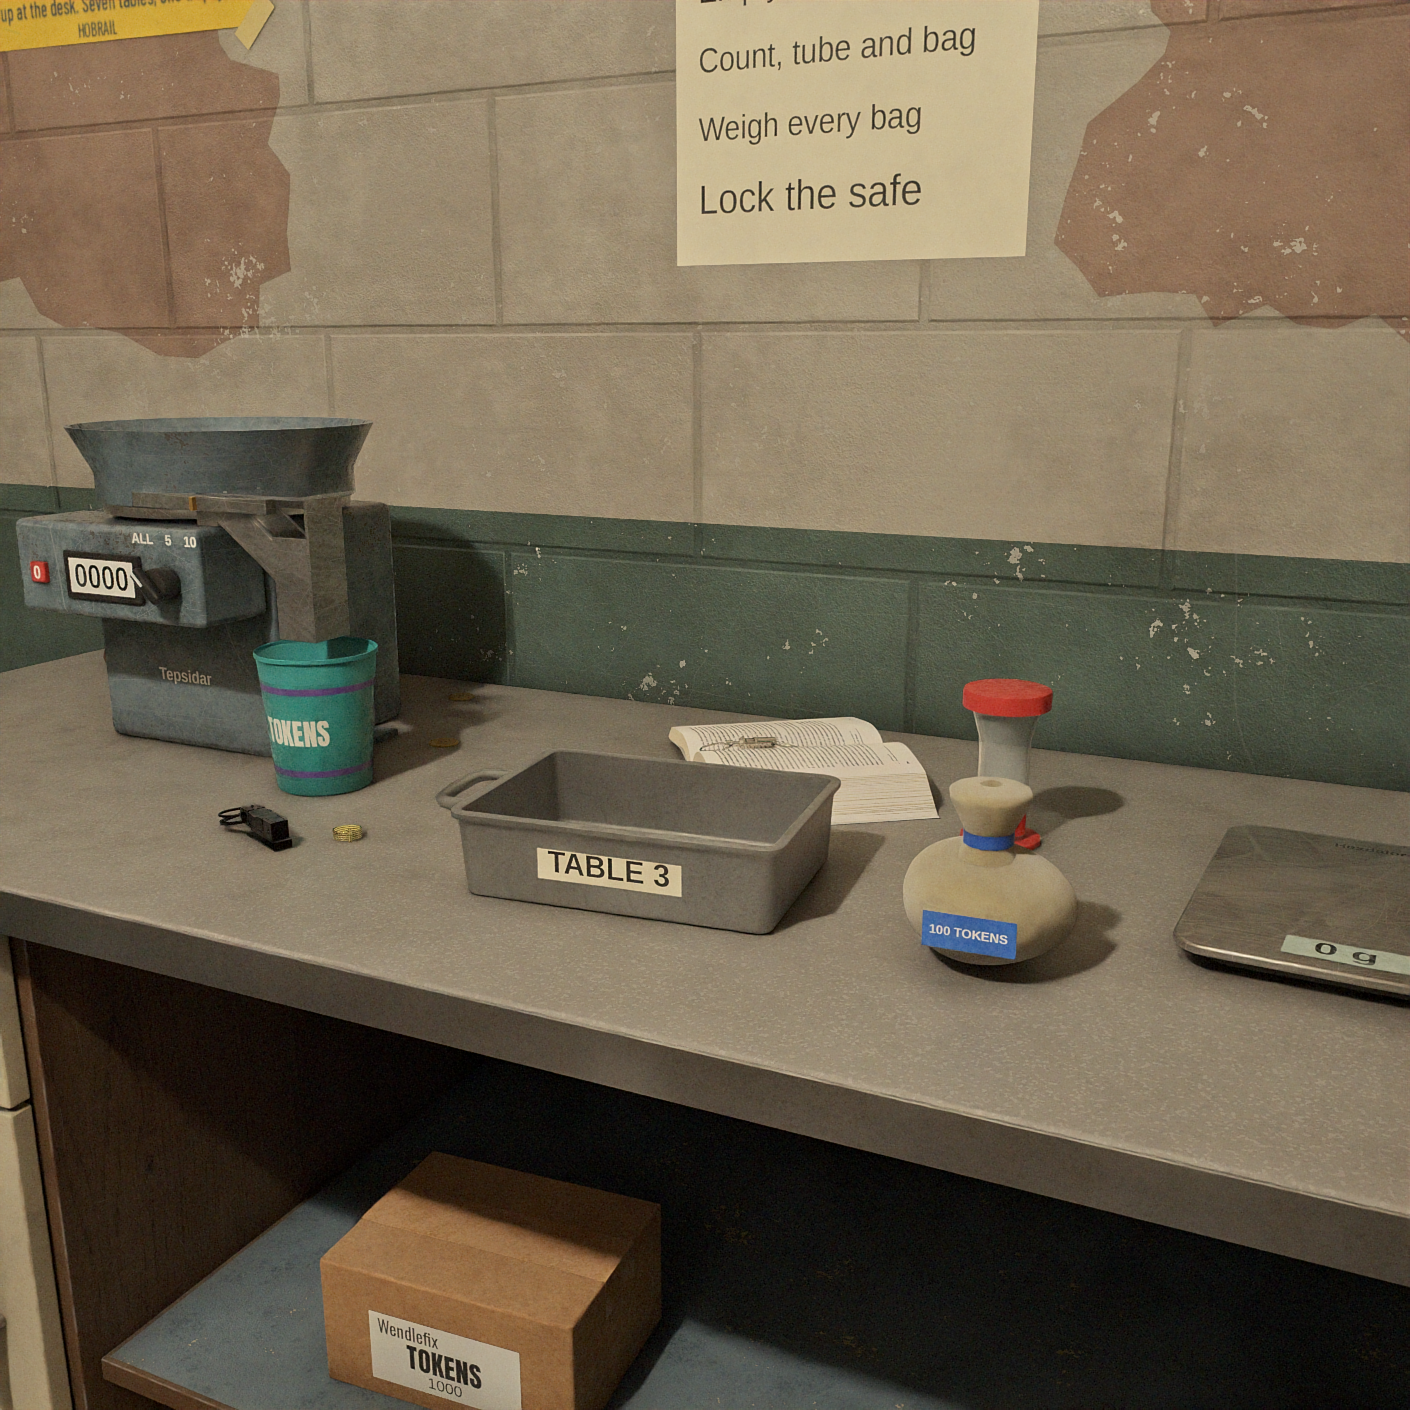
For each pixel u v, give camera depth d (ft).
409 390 4.432
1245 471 3.429
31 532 3.551
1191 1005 2.308
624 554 4.231
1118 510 3.580
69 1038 3.206
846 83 3.626
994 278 3.581
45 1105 3.169
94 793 3.414
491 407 4.315
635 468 4.149
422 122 4.192
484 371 4.297
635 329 4.046
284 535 3.436
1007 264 3.559
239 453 3.382
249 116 4.455
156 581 3.329
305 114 4.364
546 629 4.414
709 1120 4.436
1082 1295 3.615
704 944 2.546
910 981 2.397
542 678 4.463
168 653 3.760
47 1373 3.300
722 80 3.765
